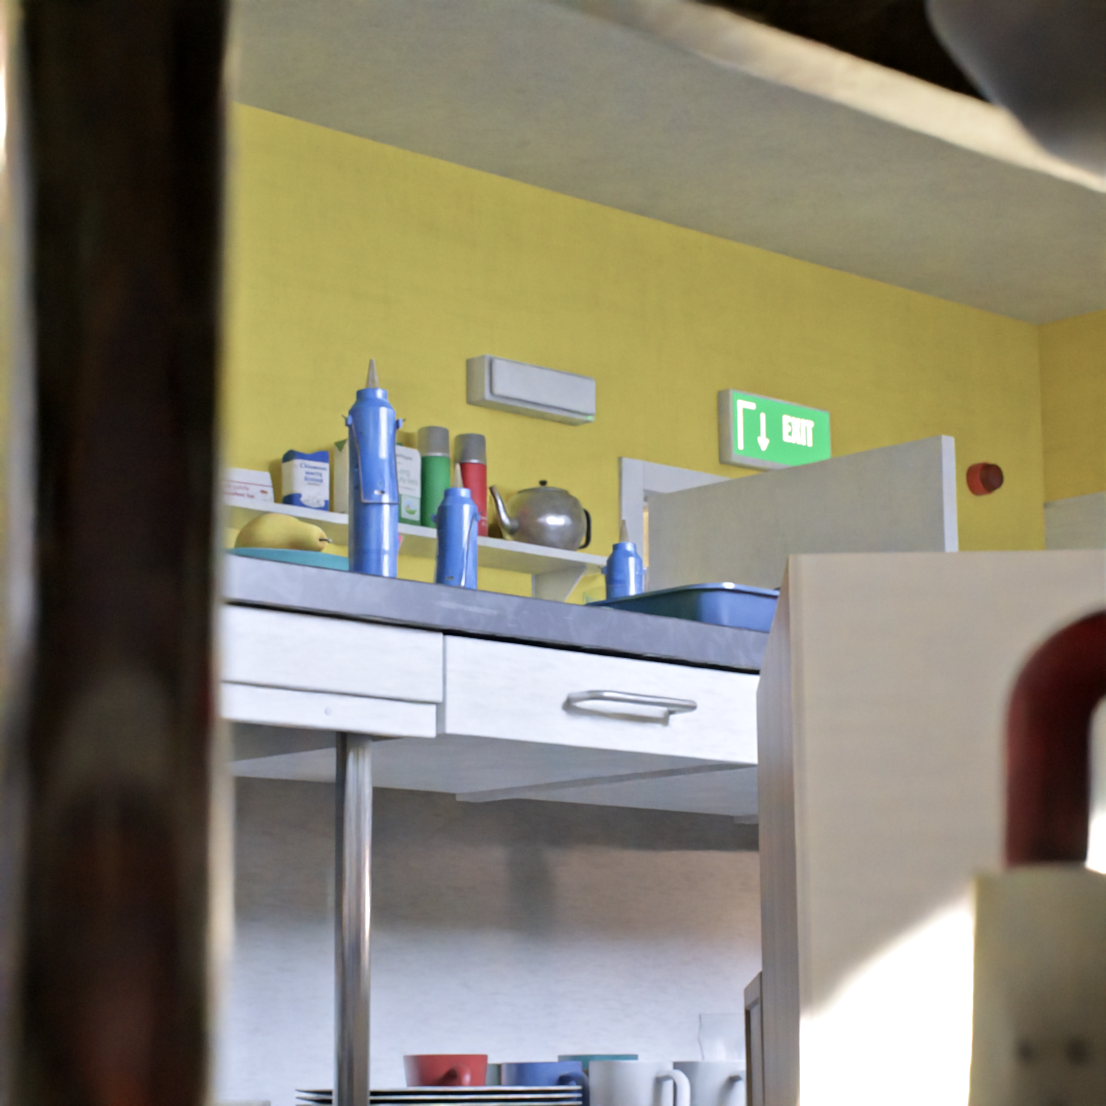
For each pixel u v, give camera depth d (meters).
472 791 3.019
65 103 0.345
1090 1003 0.413
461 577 2.911
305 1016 3.035
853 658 1.627
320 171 6.365
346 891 2.442
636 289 7.016
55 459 0.337
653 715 2.625
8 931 0.328
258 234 6.217
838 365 7.506
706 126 6.405
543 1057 3.259
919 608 1.630
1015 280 7.674
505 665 2.507
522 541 6.464
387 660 2.416
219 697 0.344
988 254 7.428
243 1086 2.967
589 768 2.800
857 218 7.104
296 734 2.598
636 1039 3.363
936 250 7.387
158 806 0.333
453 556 2.921
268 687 2.336
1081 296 7.839
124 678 0.333
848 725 1.620
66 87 0.346
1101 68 0.491
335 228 6.372
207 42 0.354
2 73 0.350
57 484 0.337
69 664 0.332
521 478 6.657
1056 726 0.446
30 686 0.333
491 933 3.231
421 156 6.583
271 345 6.198
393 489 2.490
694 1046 3.428
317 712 2.368
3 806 0.332
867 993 1.592
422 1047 3.139
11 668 0.334
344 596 2.369
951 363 7.838
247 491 5.927
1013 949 0.421
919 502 6.291
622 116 6.334
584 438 6.819
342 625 2.388
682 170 6.715
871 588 1.634
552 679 2.544
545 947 3.284
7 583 0.337
